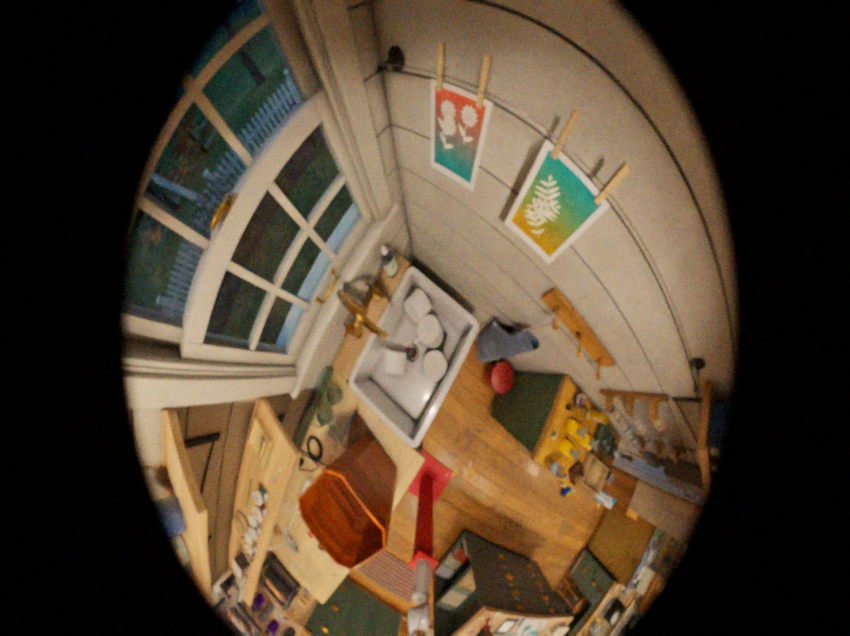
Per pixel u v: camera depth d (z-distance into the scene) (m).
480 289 0.851
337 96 0.225
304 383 0.586
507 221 0.347
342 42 0.147
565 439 0.691
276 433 0.357
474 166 0.300
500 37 0.124
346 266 0.591
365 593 1.111
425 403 0.973
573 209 0.214
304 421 0.672
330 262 0.530
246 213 0.199
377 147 0.397
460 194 0.474
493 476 1.475
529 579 0.880
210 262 0.157
